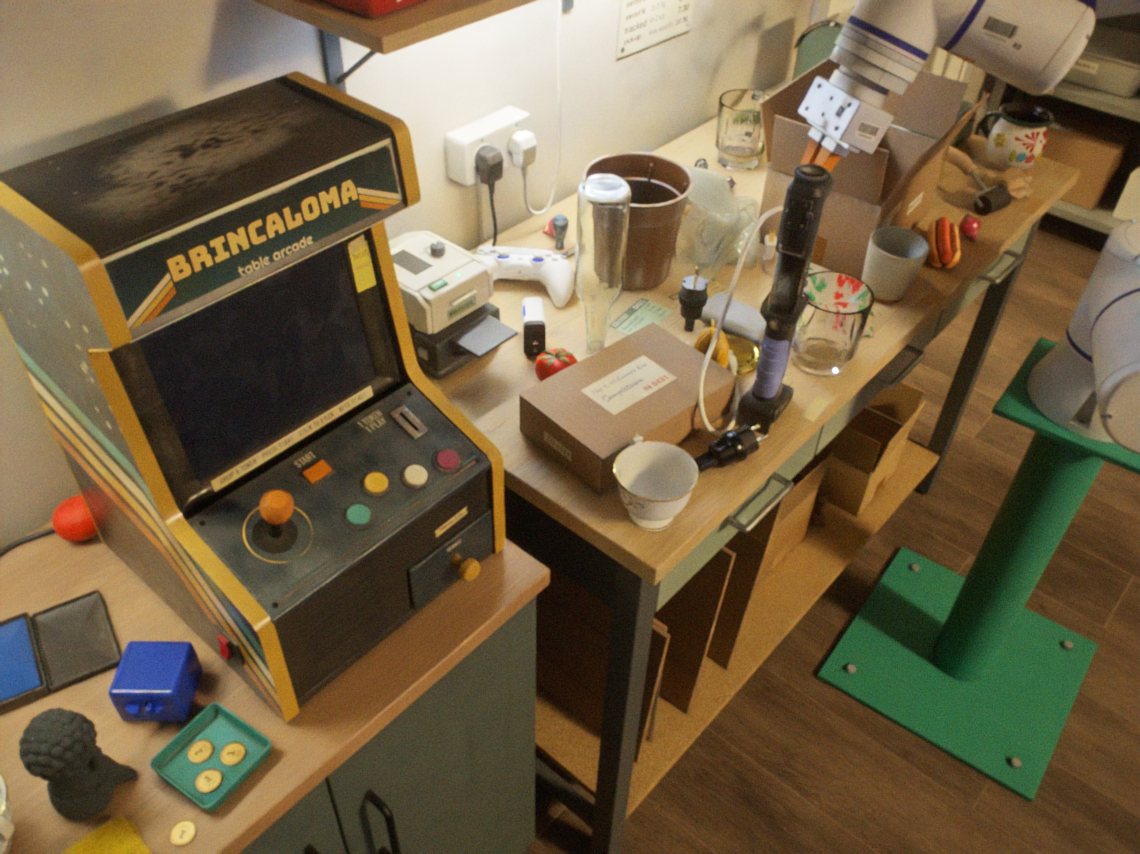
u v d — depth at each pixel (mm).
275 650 911
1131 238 1352
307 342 980
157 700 955
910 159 1632
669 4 1675
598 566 1204
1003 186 1703
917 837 1739
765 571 1981
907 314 1447
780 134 1443
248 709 1000
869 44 1067
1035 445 1603
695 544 1131
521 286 1476
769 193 1524
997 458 2478
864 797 1793
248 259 813
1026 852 1724
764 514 1269
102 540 1151
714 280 1497
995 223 1652
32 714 989
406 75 1309
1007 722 1902
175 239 758
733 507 1174
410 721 1081
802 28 2075
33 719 860
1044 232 3319
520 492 1185
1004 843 1735
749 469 1194
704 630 1627
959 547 2252
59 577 1119
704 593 1590
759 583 1980
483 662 1152
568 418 1162
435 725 1133
